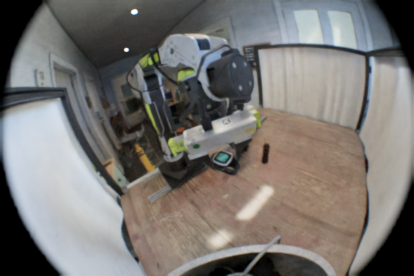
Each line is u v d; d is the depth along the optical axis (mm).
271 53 775
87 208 188
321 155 422
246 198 376
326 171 340
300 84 726
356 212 120
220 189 436
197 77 150
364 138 315
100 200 270
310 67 599
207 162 246
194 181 495
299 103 800
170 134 446
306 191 314
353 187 203
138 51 3164
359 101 368
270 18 895
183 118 147
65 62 567
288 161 469
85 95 1266
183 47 141
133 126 4212
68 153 204
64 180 147
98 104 2139
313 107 703
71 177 184
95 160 345
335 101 537
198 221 328
